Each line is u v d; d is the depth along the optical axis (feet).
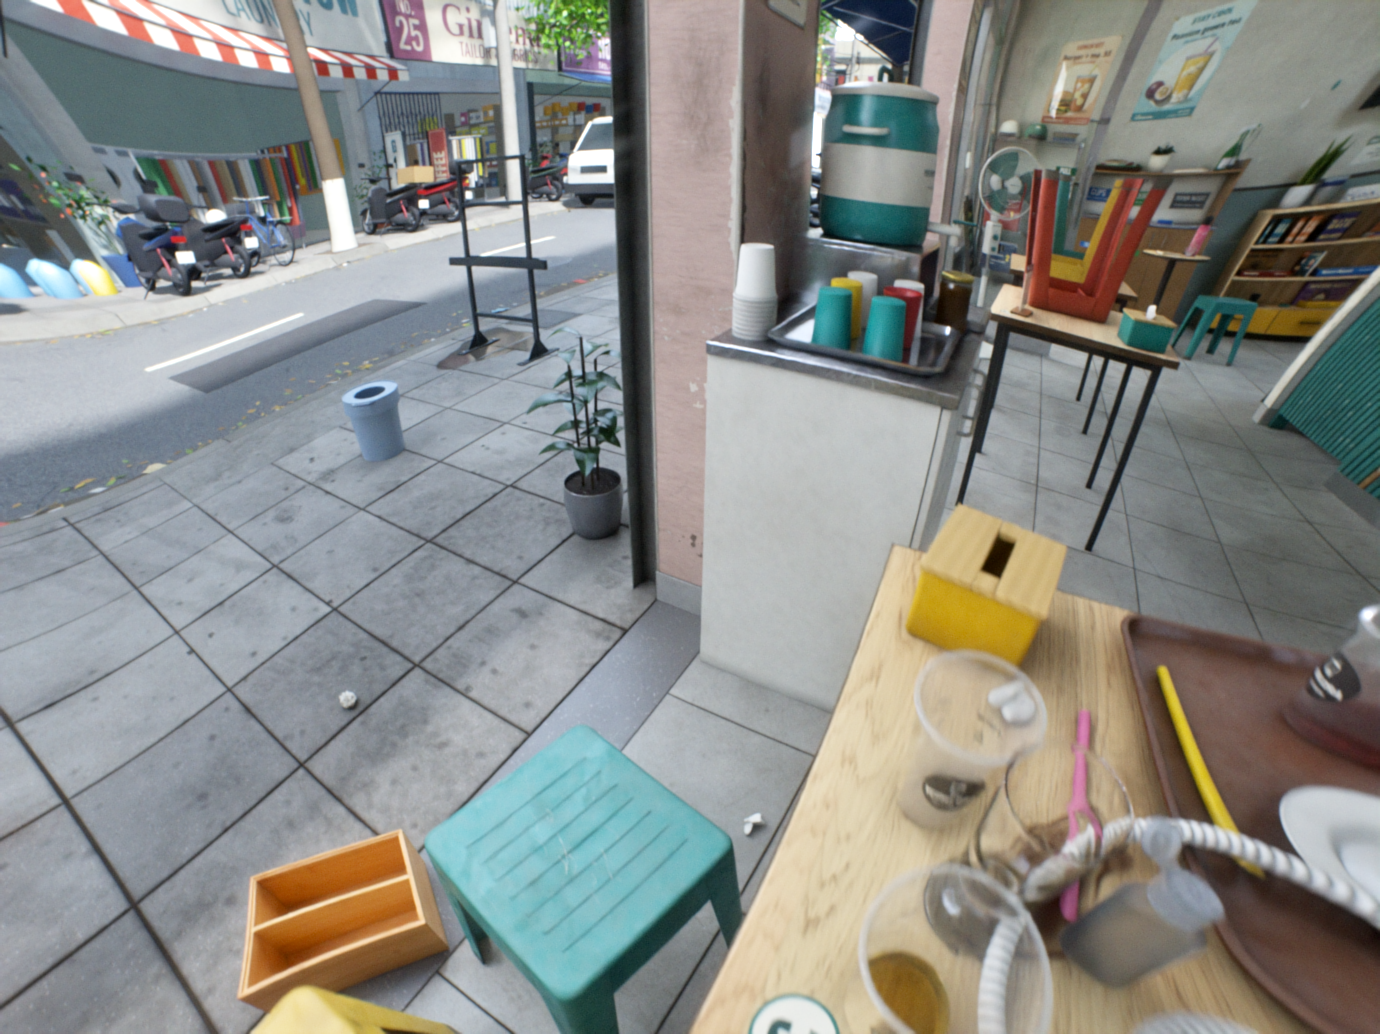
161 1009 2.737
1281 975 1.047
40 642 4.962
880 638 1.920
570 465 7.706
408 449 8.187
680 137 3.346
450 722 4.473
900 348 3.171
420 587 5.781
